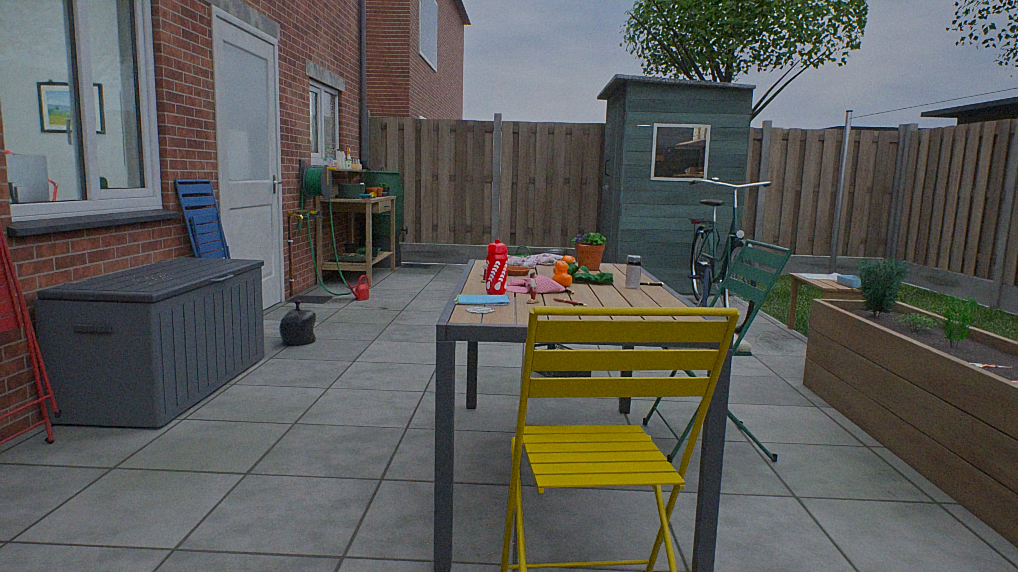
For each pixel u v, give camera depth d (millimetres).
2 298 2526
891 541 2126
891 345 2867
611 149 7301
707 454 1822
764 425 3116
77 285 2883
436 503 1852
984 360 2642
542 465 1550
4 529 2053
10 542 1985
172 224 3911
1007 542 2141
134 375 2811
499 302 2048
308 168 6054
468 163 8228
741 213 6459
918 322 3062
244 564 1906
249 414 3069
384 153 8243
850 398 3210
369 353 4156
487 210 8314
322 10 6531
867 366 3062
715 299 2981
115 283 2965
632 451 1654
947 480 2461
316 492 2343
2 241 2573
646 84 6293
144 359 2798
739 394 3560
